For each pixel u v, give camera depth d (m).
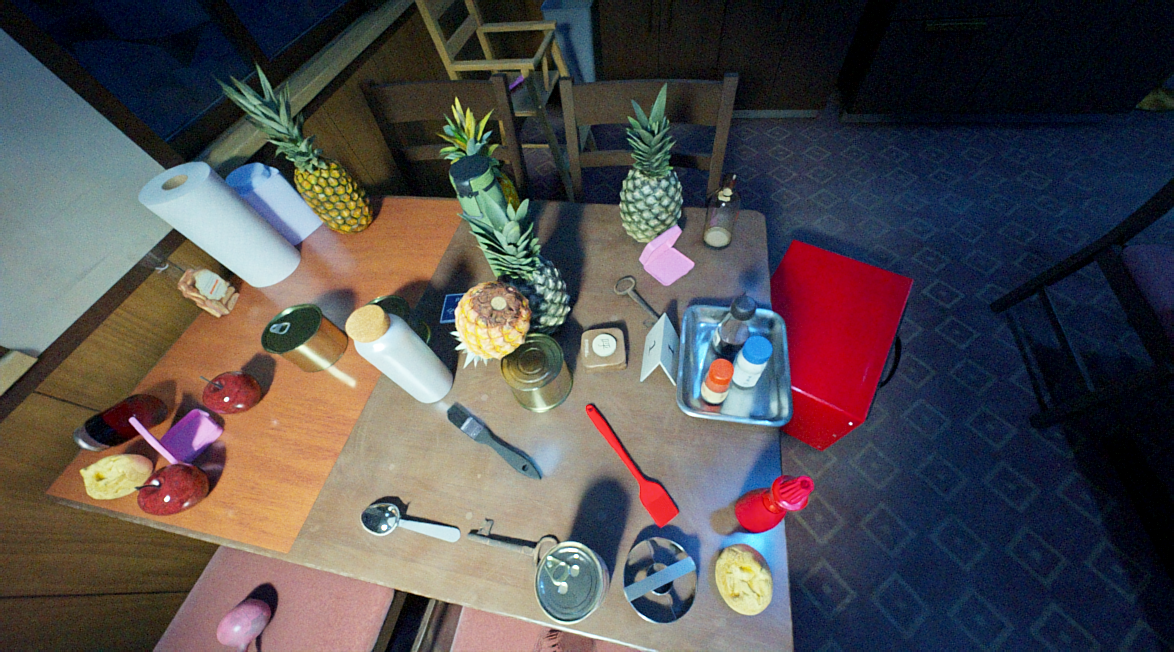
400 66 1.394
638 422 0.617
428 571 0.535
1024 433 1.207
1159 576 0.994
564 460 0.597
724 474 0.562
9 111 0.602
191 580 0.910
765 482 0.551
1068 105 1.828
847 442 1.247
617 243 0.833
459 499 0.582
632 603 0.491
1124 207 1.633
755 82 2.030
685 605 0.485
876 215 1.754
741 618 0.472
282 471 0.634
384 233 0.931
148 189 0.712
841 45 1.833
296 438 0.664
